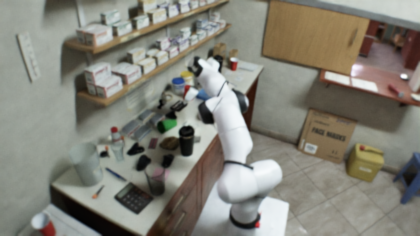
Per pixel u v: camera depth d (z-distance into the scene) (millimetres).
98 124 1330
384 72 2397
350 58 2148
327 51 2189
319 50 2210
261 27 2325
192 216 1563
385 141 2450
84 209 1096
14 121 862
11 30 765
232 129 883
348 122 2478
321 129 2589
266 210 1149
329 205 2197
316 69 2341
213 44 2583
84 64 1135
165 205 1083
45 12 874
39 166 1017
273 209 1157
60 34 968
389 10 1879
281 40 2286
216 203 1155
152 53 1451
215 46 2363
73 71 1085
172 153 1357
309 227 1994
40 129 987
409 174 2421
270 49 2367
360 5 1941
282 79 2516
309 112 2577
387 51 6463
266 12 2240
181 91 1857
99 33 964
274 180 867
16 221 929
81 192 1075
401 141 2386
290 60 2352
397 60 5927
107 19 1063
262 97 2707
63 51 1005
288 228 1972
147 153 1336
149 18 1284
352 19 1986
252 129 2967
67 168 1183
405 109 2218
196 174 1414
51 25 916
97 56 1200
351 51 2115
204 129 1557
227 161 855
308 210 2135
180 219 1353
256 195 859
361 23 1976
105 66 1123
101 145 1344
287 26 2204
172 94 1869
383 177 2544
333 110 2489
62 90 1053
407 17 1853
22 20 795
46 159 1048
